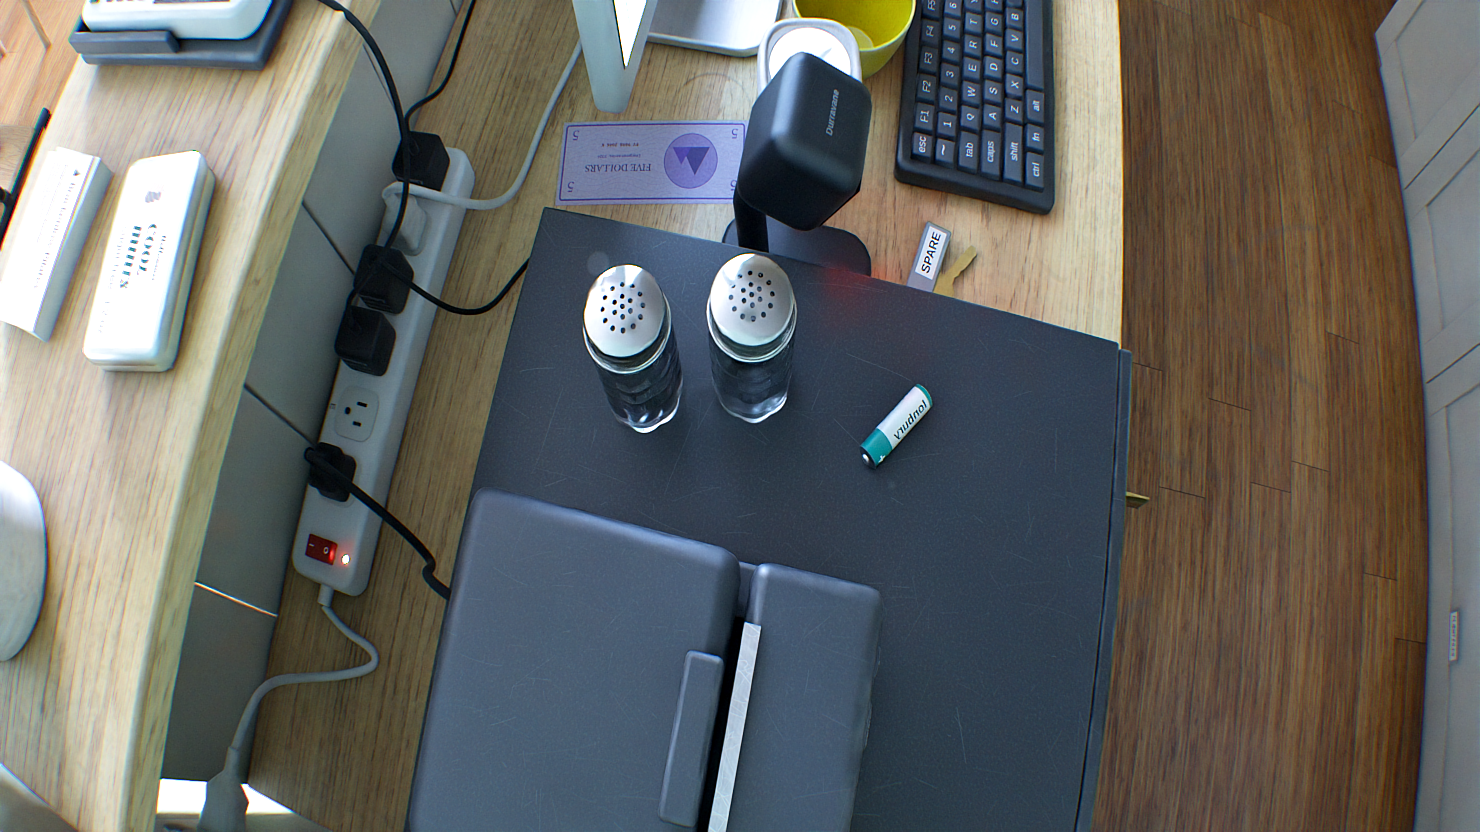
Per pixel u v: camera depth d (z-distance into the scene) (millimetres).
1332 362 1474
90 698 304
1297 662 1320
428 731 347
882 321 539
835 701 360
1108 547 505
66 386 346
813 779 351
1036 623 489
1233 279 1518
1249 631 1337
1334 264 1534
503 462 514
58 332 354
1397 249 1551
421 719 577
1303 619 1340
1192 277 1516
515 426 520
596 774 343
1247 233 1546
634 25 542
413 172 620
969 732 473
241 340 368
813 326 538
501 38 731
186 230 348
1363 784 1252
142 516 329
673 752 339
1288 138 1615
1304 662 1319
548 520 372
